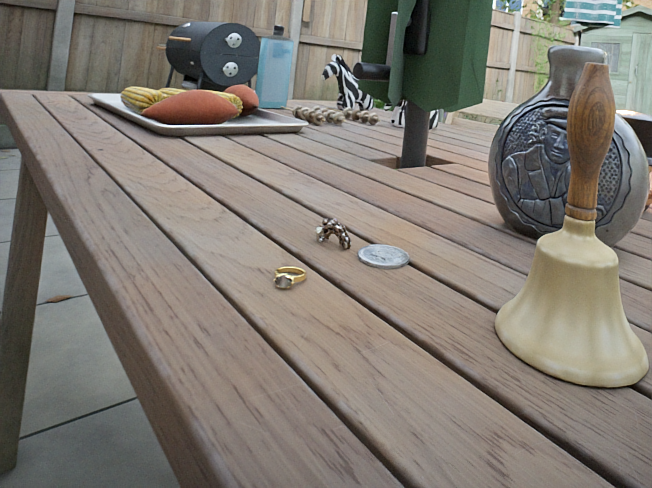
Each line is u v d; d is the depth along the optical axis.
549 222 0.431
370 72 0.666
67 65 3.594
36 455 1.001
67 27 3.530
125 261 0.313
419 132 0.731
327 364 0.232
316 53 5.044
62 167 0.505
